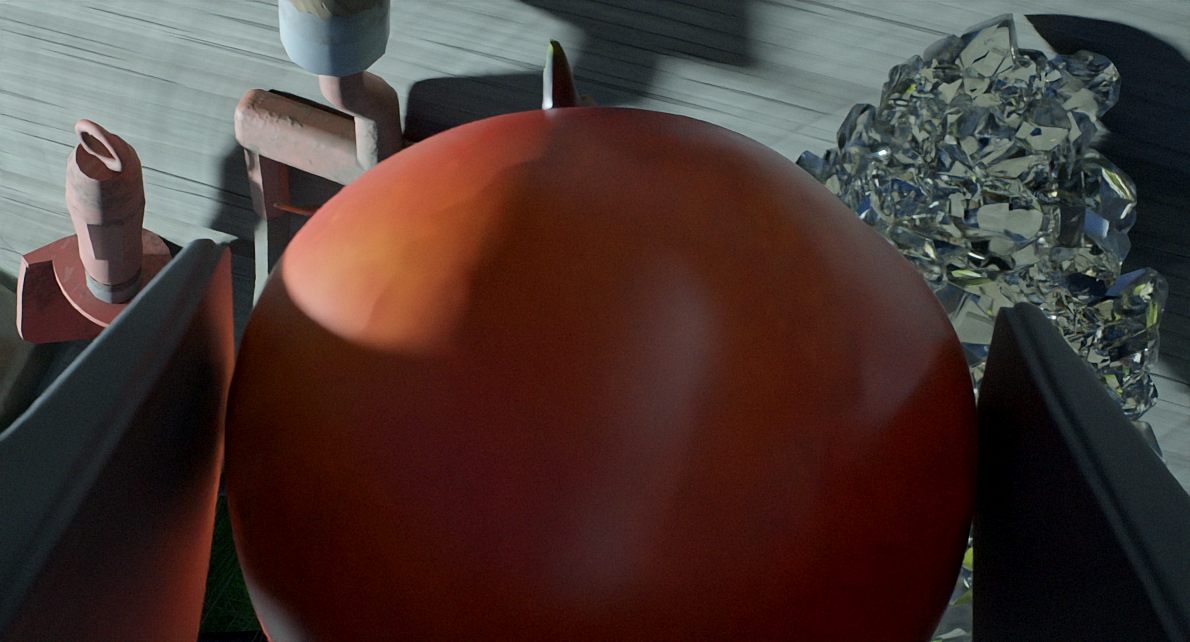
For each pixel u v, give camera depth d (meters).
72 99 0.449
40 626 0.083
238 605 3.973
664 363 0.096
